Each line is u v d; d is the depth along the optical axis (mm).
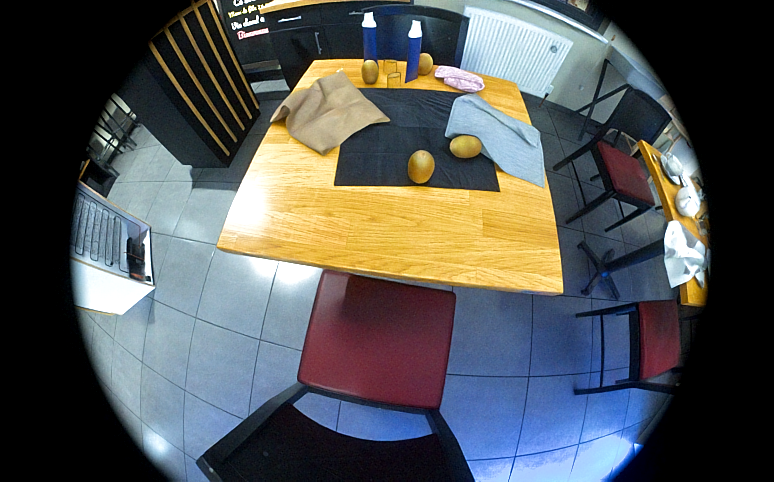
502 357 1004
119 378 826
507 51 1250
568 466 757
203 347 980
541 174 453
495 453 835
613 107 1366
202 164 1292
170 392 866
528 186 441
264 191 427
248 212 411
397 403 553
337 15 993
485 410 918
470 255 388
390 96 527
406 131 481
